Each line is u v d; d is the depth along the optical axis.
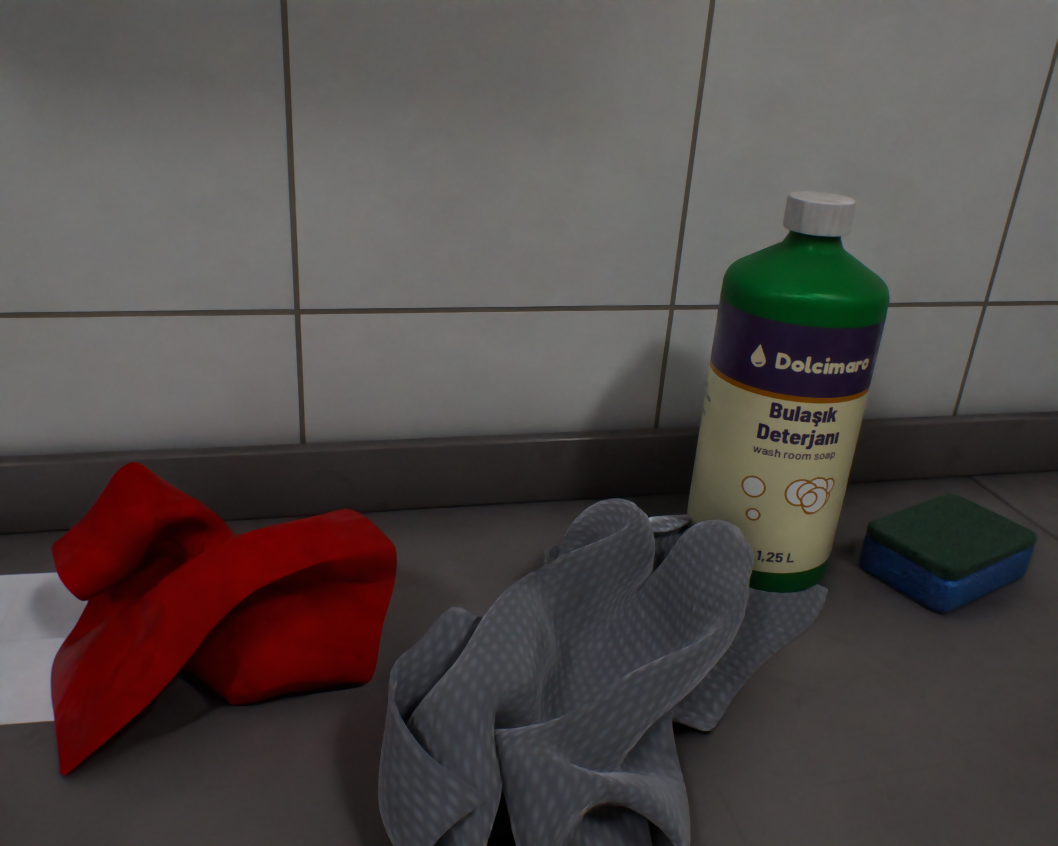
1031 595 0.566
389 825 0.351
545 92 0.537
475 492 0.624
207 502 0.583
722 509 0.536
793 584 0.543
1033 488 0.703
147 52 0.483
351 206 0.540
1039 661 0.505
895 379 0.679
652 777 0.394
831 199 0.486
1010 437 0.708
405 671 0.401
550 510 0.629
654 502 0.648
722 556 0.495
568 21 0.523
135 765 0.401
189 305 0.543
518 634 0.409
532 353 0.605
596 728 0.377
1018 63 0.595
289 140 0.517
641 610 0.510
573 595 0.476
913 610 0.544
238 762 0.406
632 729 0.389
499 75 0.527
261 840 0.369
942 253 0.642
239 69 0.496
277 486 0.589
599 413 0.635
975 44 0.583
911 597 0.554
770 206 0.598
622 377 0.627
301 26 0.494
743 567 0.487
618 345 0.617
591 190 0.568
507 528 0.604
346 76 0.510
